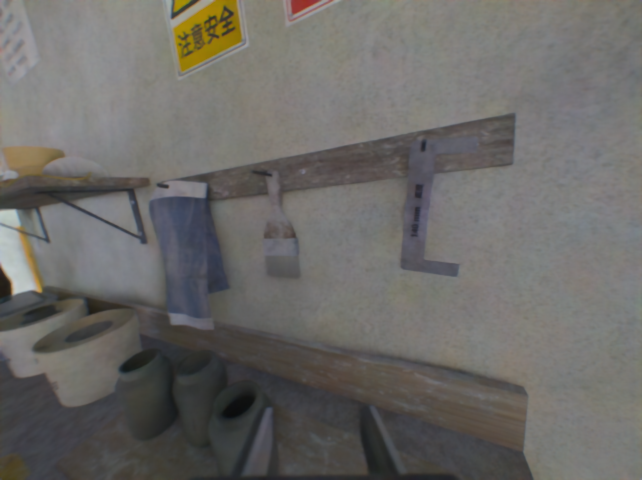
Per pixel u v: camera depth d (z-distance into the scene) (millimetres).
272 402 459
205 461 354
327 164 376
